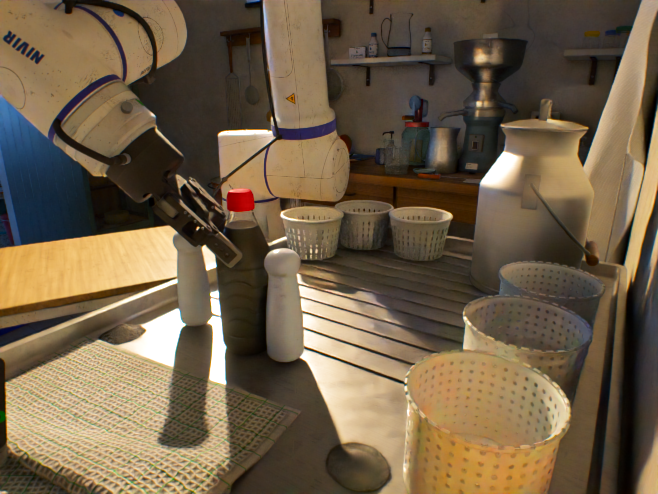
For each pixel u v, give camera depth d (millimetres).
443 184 1723
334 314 658
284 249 504
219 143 1150
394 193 1909
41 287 905
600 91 1849
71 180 2831
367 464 371
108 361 531
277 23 921
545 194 627
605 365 525
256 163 1111
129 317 639
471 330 428
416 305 687
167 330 611
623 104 967
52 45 422
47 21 427
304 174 1071
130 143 458
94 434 407
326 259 876
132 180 467
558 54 1897
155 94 3408
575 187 631
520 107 2039
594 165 1030
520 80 2009
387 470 377
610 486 324
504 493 297
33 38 414
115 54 483
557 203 626
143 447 384
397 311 667
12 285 914
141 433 412
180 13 572
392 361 539
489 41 1693
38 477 362
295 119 1015
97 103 436
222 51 2929
